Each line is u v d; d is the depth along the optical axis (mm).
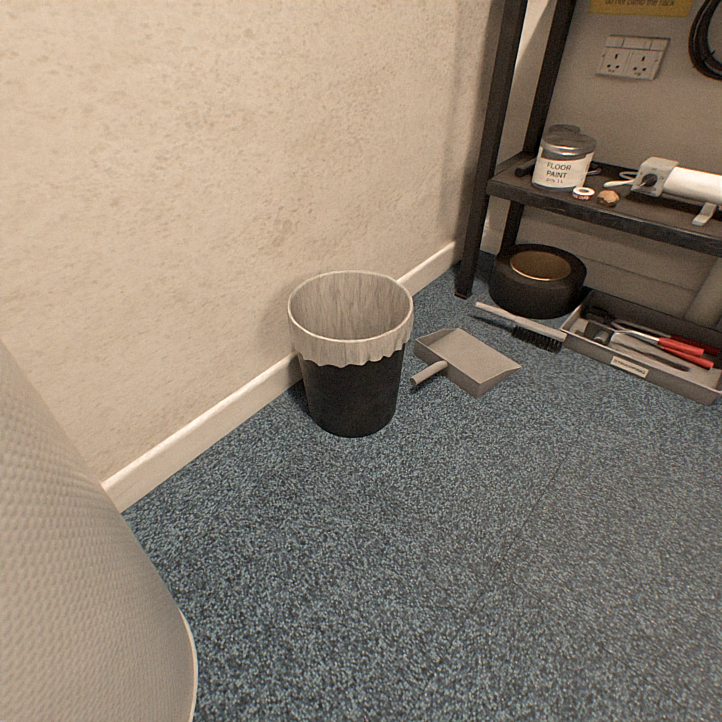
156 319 877
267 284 1063
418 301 1591
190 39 716
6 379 381
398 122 1177
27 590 374
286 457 1106
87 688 462
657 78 1261
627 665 794
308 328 1132
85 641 450
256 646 812
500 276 1512
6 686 368
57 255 701
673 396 1254
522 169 1319
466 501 1017
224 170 853
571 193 1246
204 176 827
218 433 1133
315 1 853
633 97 1313
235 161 863
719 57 1170
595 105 1379
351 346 918
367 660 795
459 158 1489
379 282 1108
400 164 1259
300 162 984
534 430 1166
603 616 848
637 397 1251
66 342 767
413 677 778
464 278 1553
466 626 834
